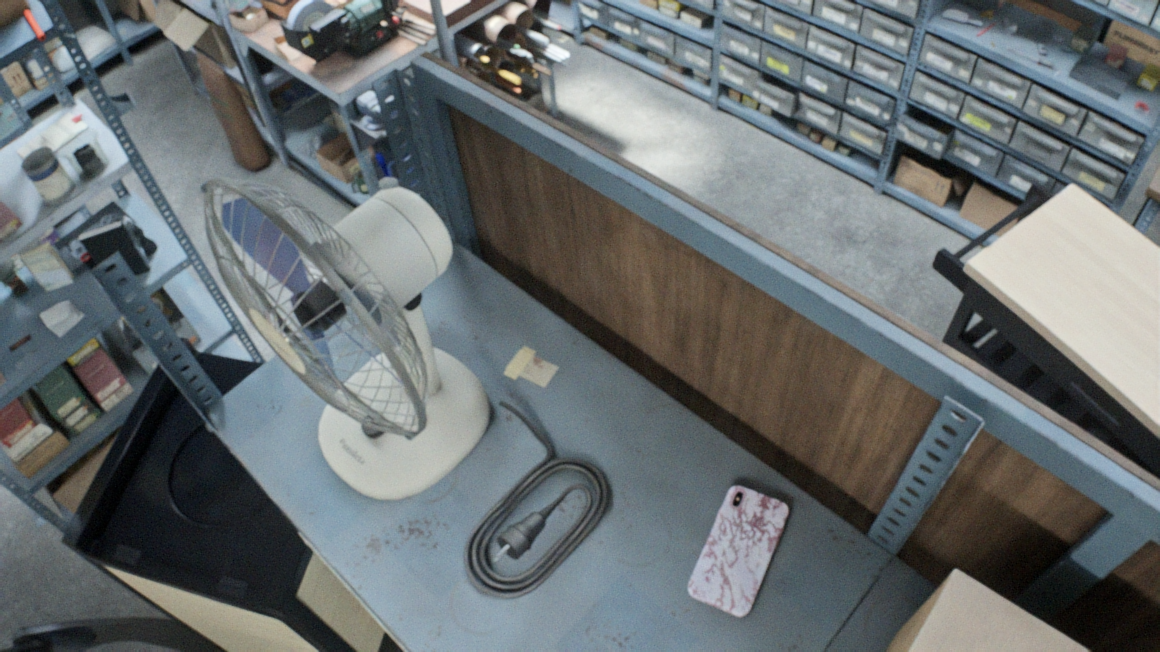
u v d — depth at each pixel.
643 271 0.974
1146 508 0.591
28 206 2.046
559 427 1.019
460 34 3.366
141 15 4.811
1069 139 2.730
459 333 1.120
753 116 3.875
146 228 2.551
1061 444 0.628
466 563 0.908
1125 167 2.622
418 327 0.925
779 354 0.878
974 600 0.652
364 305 0.824
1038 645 0.622
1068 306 2.036
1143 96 2.561
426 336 0.949
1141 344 1.943
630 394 1.042
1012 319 2.134
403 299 0.820
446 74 0.992
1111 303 2.032
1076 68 2.665
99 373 2.538
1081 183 2.786
